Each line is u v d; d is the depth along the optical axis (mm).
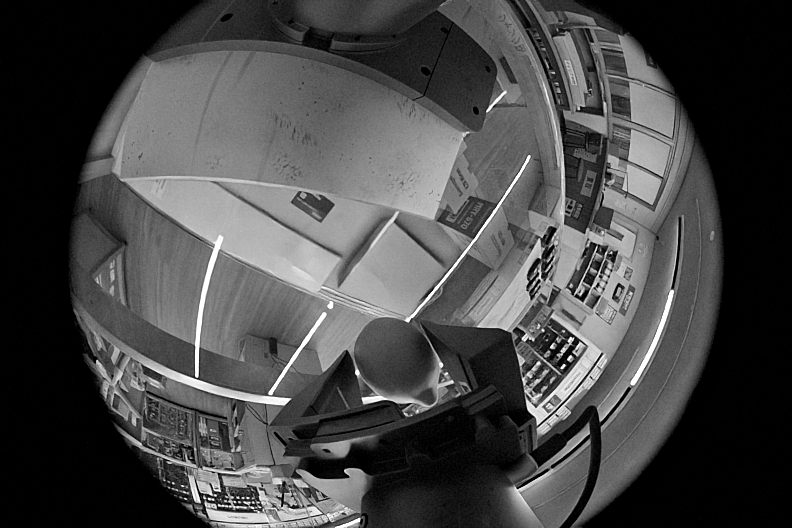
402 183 94
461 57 57
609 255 1872
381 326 126
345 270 483
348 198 85
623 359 943
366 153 77
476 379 56
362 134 72
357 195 85
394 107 70
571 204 1619
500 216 444
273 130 52
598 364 1264
